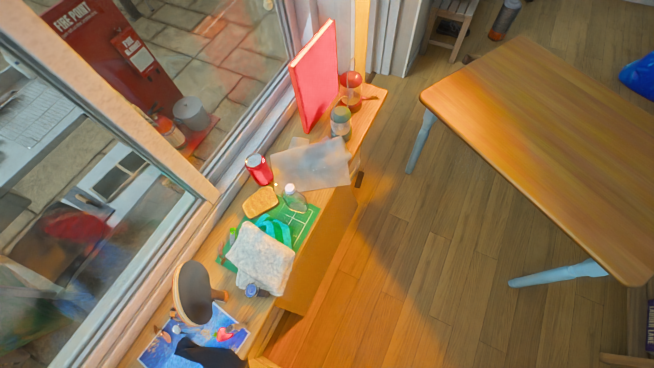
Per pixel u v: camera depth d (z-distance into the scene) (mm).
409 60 2312
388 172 1987
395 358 1482
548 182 1086
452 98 1299
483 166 1970
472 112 1257
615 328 1493
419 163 2007
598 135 1170
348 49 1051
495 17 2687
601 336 1480
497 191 1880
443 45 2349
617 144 1146
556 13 2668
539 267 1650
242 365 729
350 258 1729
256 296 740
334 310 1602
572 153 1138
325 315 1593
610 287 1583
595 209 1028
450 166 1983
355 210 1854
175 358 737
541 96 1278
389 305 1599
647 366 1202
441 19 2714
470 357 1468
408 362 1472
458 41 2250
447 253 1713
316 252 1514
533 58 1388
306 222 887
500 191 1879
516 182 1093
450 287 1626
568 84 1302
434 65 2440
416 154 1729
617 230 990
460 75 1362
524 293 1592
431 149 2055
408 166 1890
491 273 1649
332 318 1584
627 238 976
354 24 950
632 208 1023
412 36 2040
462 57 2466
